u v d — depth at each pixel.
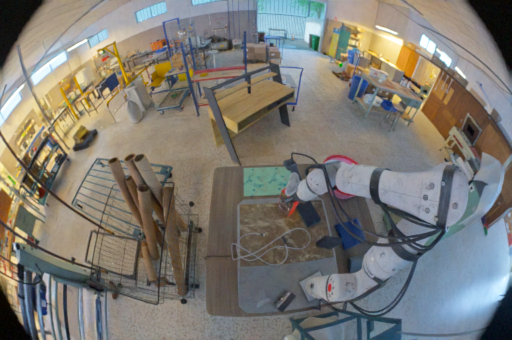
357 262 0.781
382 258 0.248
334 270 0.693
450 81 2.128
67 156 2.670
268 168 1.197
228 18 5.196
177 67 3.447
